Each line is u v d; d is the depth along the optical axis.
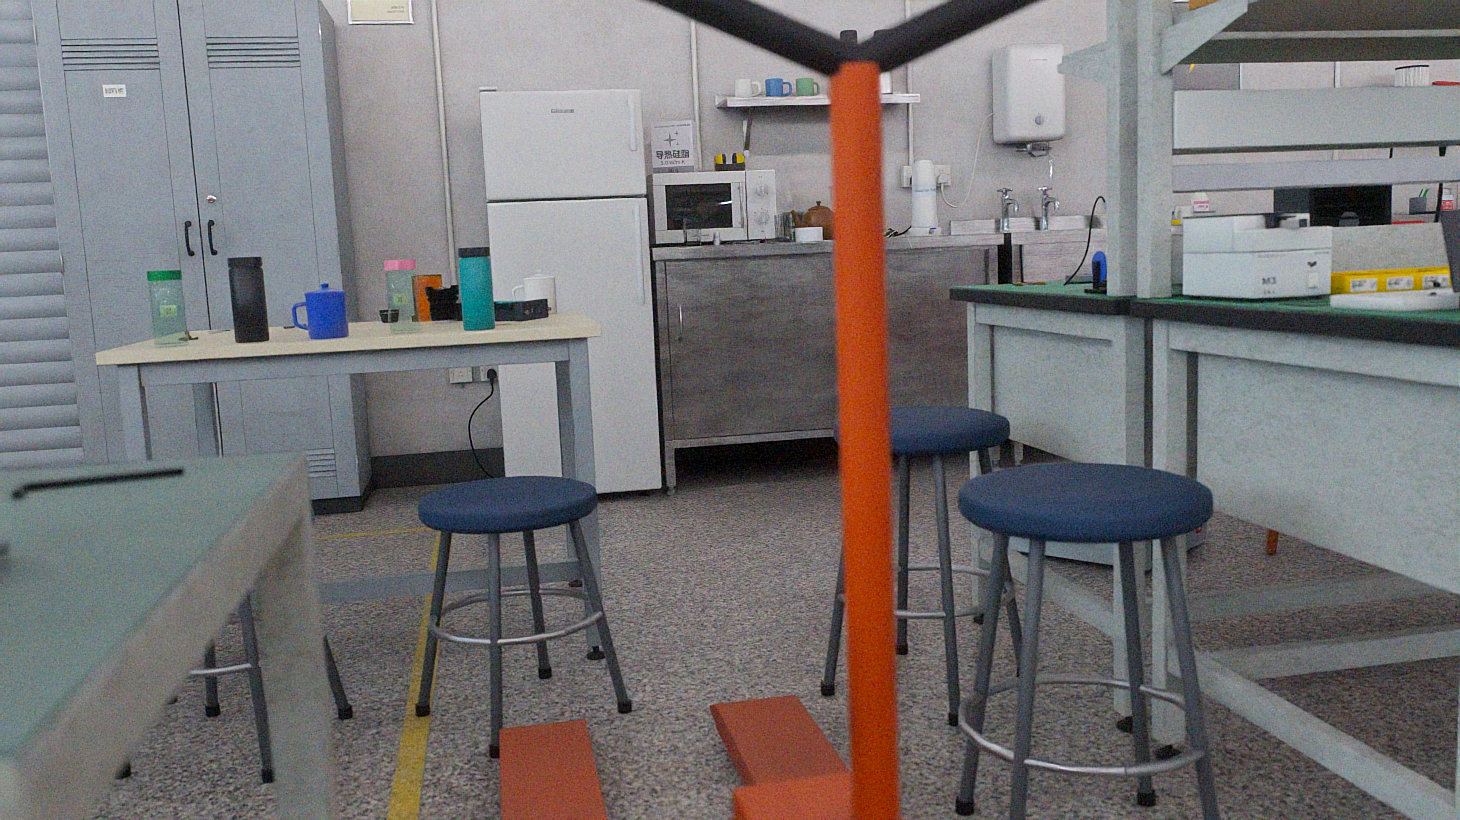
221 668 2.113
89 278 4.107
